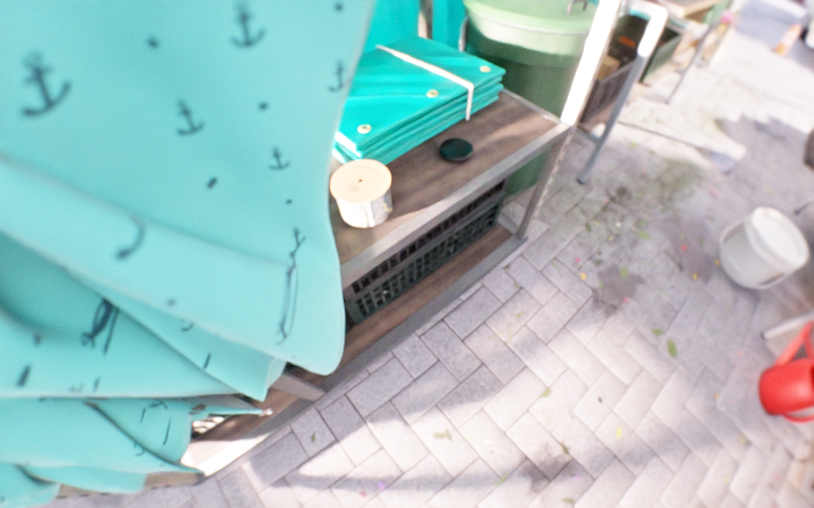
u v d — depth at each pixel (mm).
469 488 829
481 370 1032
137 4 85
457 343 1091
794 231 957
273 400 824
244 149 171
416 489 837
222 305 161
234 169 180
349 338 921
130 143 122
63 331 131
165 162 142
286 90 152
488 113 694
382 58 702
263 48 126
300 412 806
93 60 92
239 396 765
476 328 1120
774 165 1552
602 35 487
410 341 1104
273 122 163
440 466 872
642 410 900
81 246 90
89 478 229
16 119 77
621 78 1247
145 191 136
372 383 1028
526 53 786
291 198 225
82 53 87
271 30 123
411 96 595
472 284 1019
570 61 796
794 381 722
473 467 863
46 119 86
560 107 984
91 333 149
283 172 200
